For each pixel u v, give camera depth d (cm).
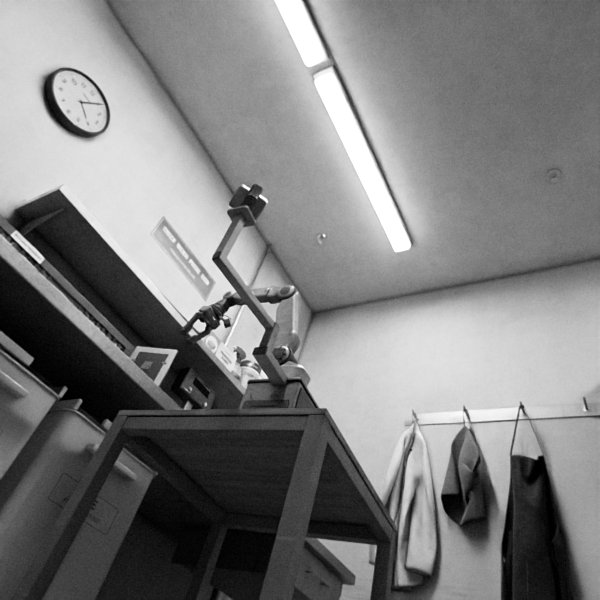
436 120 255.3
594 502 200.6
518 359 265.9
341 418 294.1
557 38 217.1
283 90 263.9
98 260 198.5
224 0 239.3
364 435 277.5
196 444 118.2
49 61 216.2
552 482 213.5
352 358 326.4
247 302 122.8
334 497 120.4
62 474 113.5
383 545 122.3
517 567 186.3
